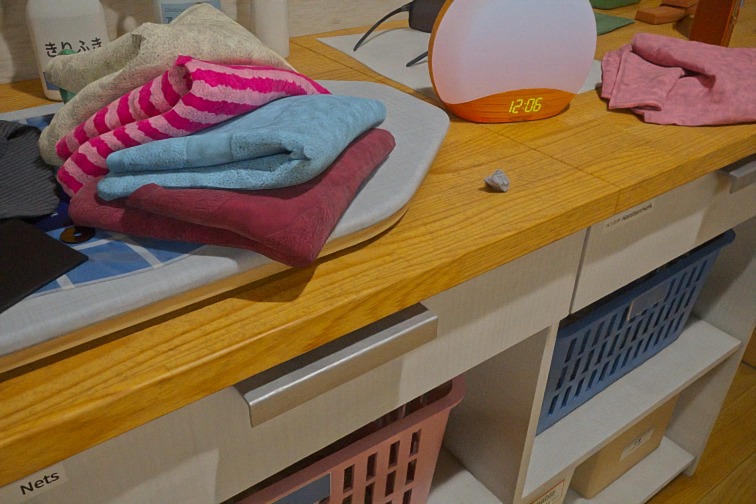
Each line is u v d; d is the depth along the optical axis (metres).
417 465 0.794
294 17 0.998
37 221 0.459
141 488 0.442
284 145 0.400
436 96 0.794
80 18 0.716
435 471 0.937
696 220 0.789
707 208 0.793
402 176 0.534
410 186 0.523
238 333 0.416
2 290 0.383
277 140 0.399
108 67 0.482
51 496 0.400
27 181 0.500
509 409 0.820
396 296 0.477
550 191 0.591
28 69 0.814
